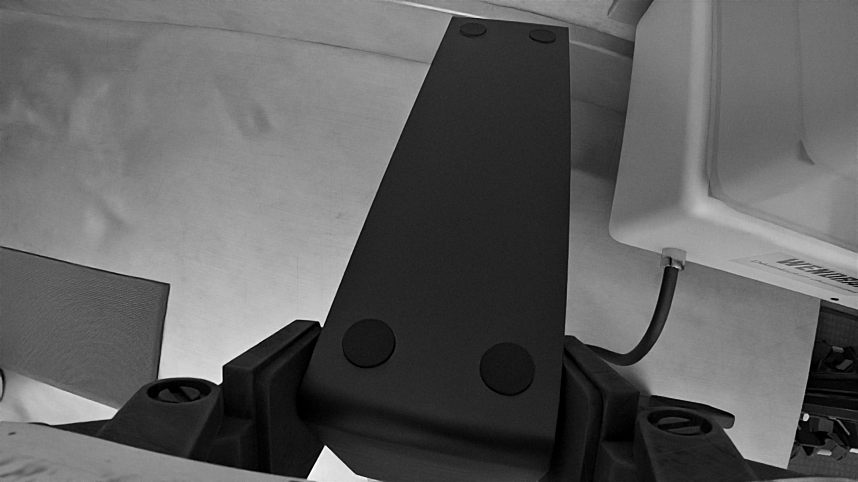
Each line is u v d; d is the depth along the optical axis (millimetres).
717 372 414
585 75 399
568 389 76
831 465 1223
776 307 421
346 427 77
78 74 466
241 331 425
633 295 426
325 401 77
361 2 371
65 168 450
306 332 91
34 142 456
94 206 443
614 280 428
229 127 452
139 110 457
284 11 409
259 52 463
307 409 78
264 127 451
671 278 260
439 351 82
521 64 144
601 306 425
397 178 111
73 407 414
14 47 475
